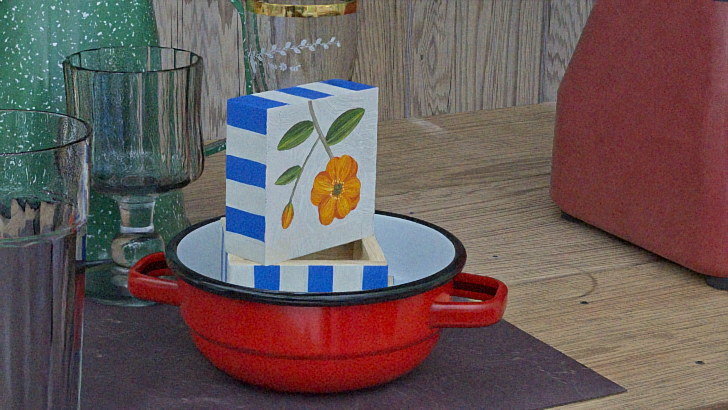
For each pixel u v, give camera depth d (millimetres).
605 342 998
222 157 1381
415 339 900
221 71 1430
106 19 1090
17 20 1085
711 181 1068
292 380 891
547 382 934
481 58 1546
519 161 1383
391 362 899
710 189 1070
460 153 1404
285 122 887
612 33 1154
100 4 1087
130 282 945
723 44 1066
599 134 1162
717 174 1065
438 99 1535
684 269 1127
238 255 910
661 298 1072
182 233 958
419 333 901
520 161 1383
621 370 957
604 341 999
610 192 1157
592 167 1173
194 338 923
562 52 1585
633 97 1130
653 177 1115
